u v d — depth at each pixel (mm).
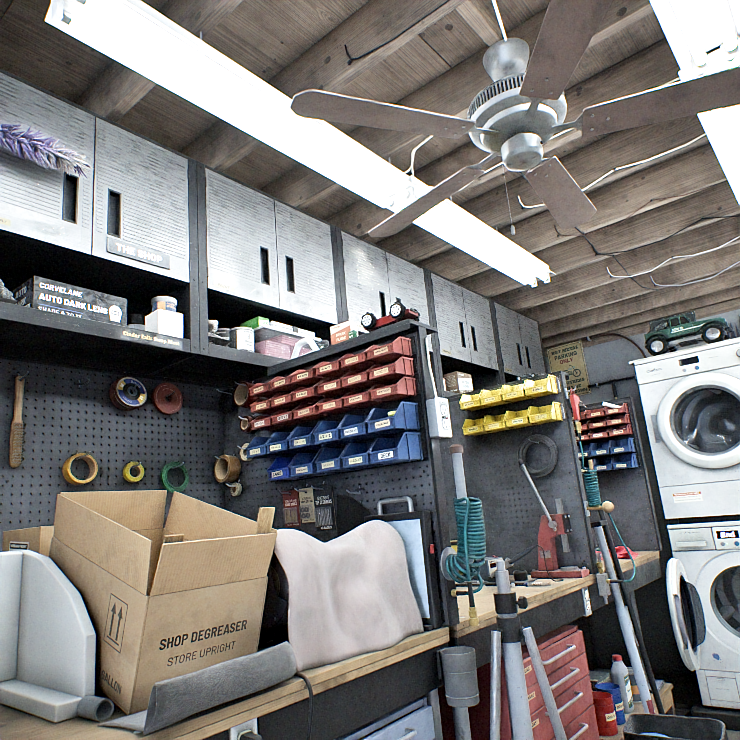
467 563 1497
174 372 2149
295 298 2290
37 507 1706
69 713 1009
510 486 2620
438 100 2028
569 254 3360
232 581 1140
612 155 2439
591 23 1270
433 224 2351
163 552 1009
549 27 1293
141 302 2089
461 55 1960
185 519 1426
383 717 1334
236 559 1134
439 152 2476
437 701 1479
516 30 1859
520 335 3897
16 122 1590
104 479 1874
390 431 1639
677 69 1919
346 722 1206
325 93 1400
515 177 2715
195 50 1451
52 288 1624
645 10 1615
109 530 1107
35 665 1173
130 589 1043
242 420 2126
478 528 1523
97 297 1725
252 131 1741
